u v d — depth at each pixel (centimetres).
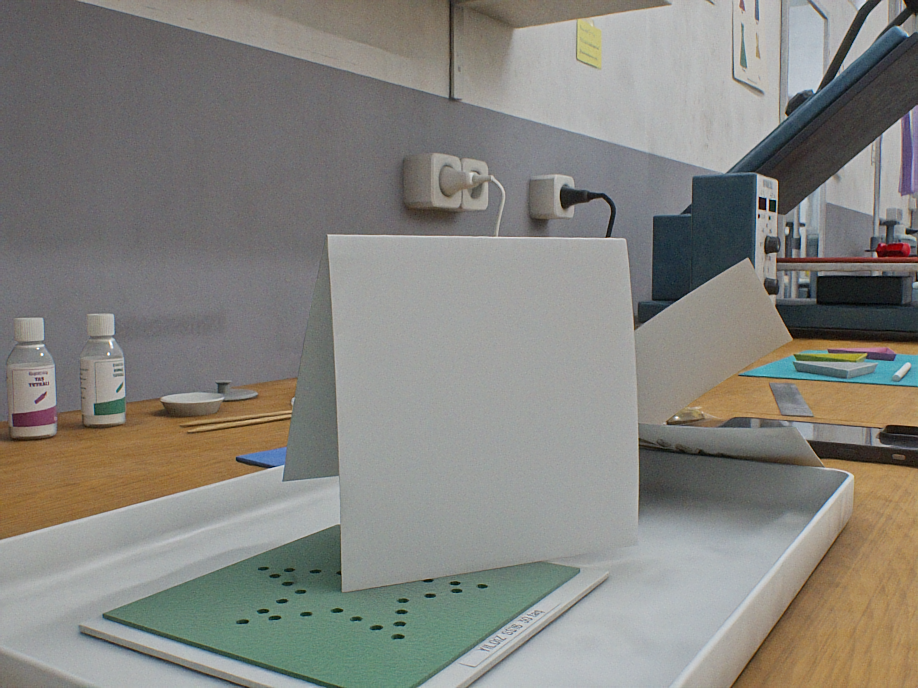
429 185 114.5
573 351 36.1
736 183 136.0
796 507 45.0
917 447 56.5
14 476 53.4
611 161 170.1
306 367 36.4
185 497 40.2
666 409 54.9
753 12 243.2
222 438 65.4
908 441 58.3
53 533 34.7
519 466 35.0
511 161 139.2
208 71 89.2
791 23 273.7
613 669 27.3
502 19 132.6
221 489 42.0
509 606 31.0
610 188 170.3
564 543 36.1
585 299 36.5
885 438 59.2
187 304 88.5
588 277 36.6
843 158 171.8
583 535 36.5
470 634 28.7
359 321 32.4
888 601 33.3
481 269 34.6
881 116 161.5
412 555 33.3
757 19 246.5
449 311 33.9
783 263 149.2
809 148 151.5
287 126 98.7
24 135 73.4
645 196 184.9
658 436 45.7
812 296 312.8
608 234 140.8
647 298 188.2
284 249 99.3
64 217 76.9
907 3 155.8
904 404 80.4
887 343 142.4
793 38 276.4
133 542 37.9
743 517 43.7
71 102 76.9
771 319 50.5
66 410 77.9
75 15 76.7
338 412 31.9
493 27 133.1
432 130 121.5
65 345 77.5
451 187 115.3
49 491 49.9
